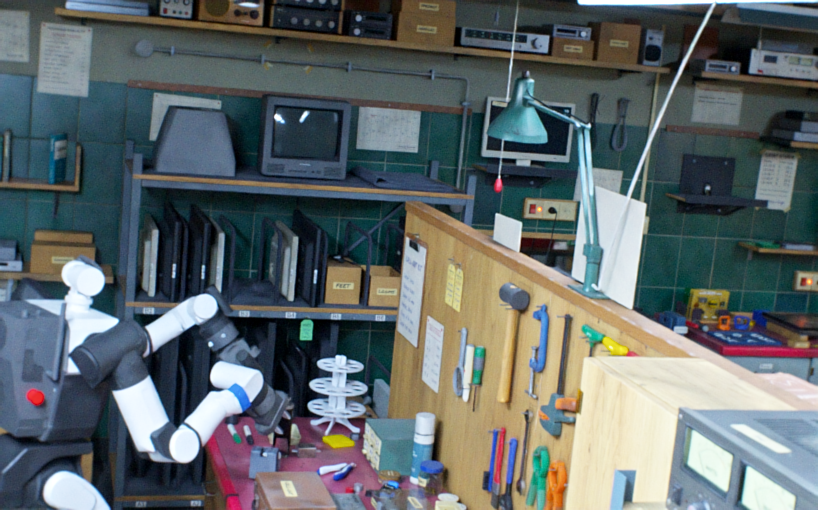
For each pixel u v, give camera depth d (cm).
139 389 283.1
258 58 552.1
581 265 267.1
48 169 539.2
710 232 635.9
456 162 590.6
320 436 369.7
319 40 561.4
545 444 271.4
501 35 557.0
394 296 538.3
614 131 608.8
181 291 510.3
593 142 608.3
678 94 616.1
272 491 301.0
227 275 570.1
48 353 286.3
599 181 612.9
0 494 288.5
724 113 625.0
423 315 361.8
